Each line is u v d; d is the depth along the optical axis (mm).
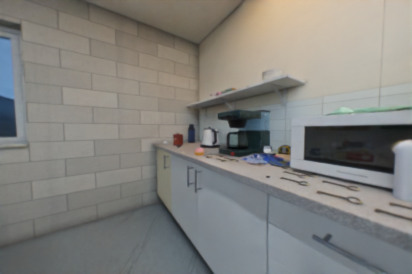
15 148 1048
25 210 1086
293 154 539
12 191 1048
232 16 1351
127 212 1449
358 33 675
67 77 1188
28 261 912
